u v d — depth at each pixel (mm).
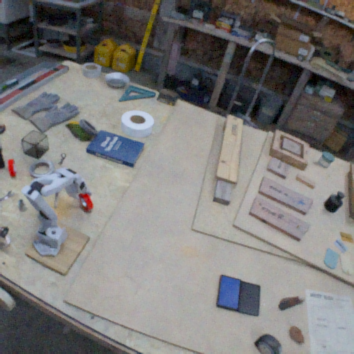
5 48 3729
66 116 1297
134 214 1006
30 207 940
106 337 725
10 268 775
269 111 3439
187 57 3841
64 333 1476
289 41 2912
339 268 987
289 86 3644
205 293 851
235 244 1006
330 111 3129
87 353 1430
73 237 882
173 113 1520
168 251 931
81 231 924
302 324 830
